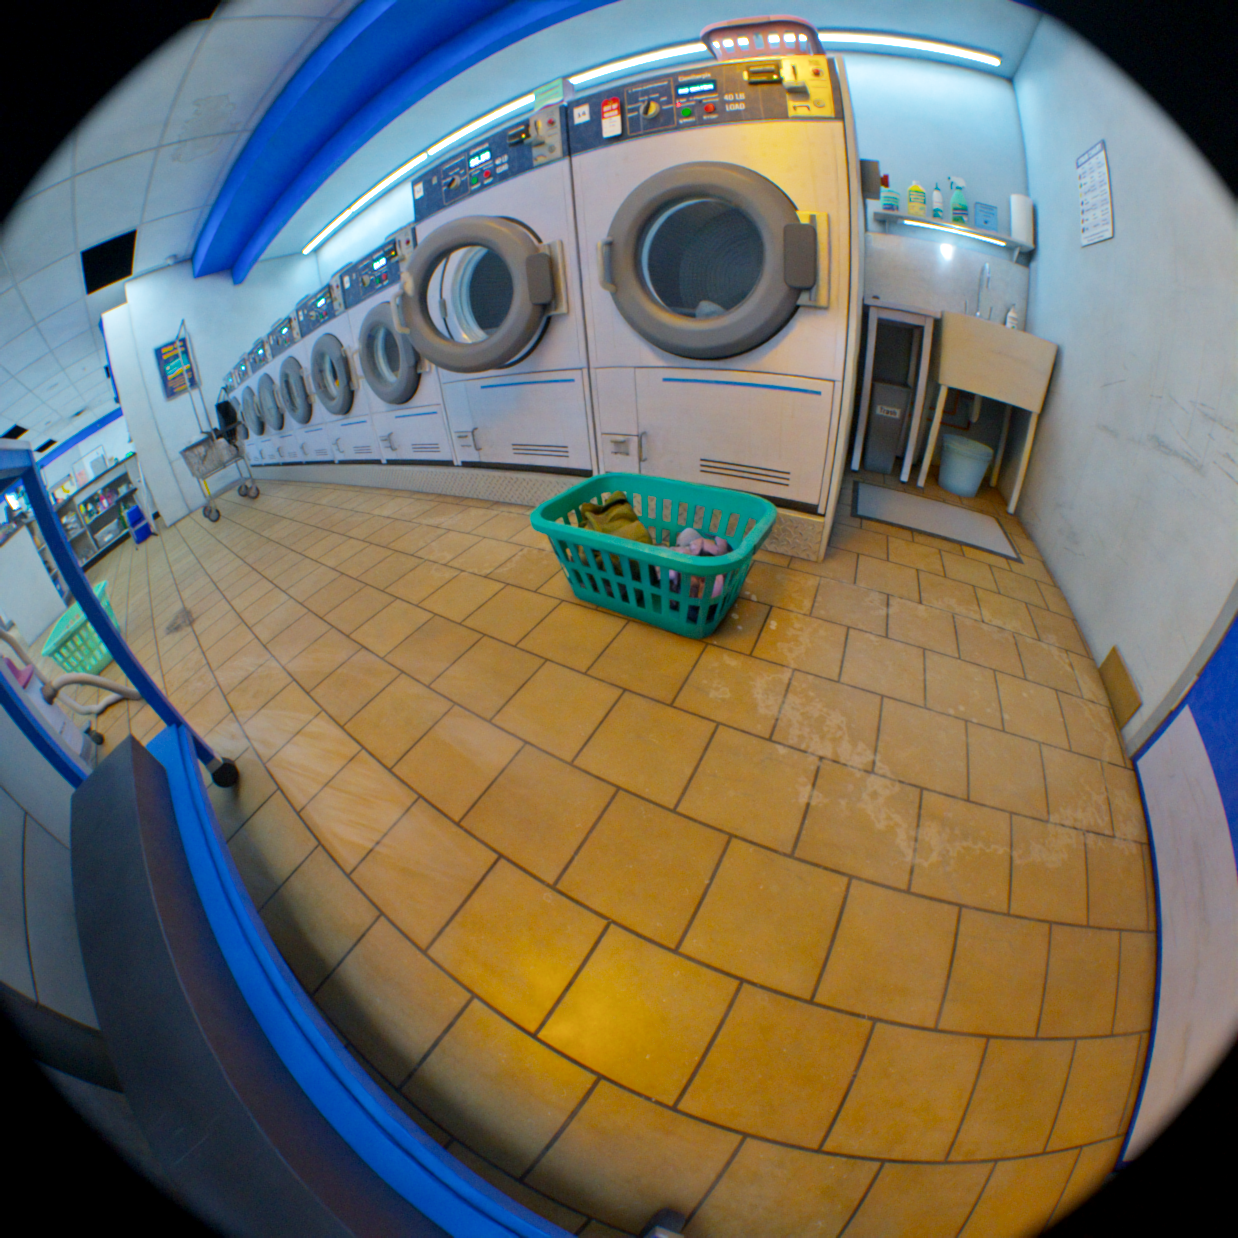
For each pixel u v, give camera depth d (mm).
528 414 1409
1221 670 257
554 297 1057
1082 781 515
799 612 1017
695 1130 261
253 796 641
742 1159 217
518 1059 345
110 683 671
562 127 684
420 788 687
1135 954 209
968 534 1314
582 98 598
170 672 967
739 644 942
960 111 613
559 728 790
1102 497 771
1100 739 570
